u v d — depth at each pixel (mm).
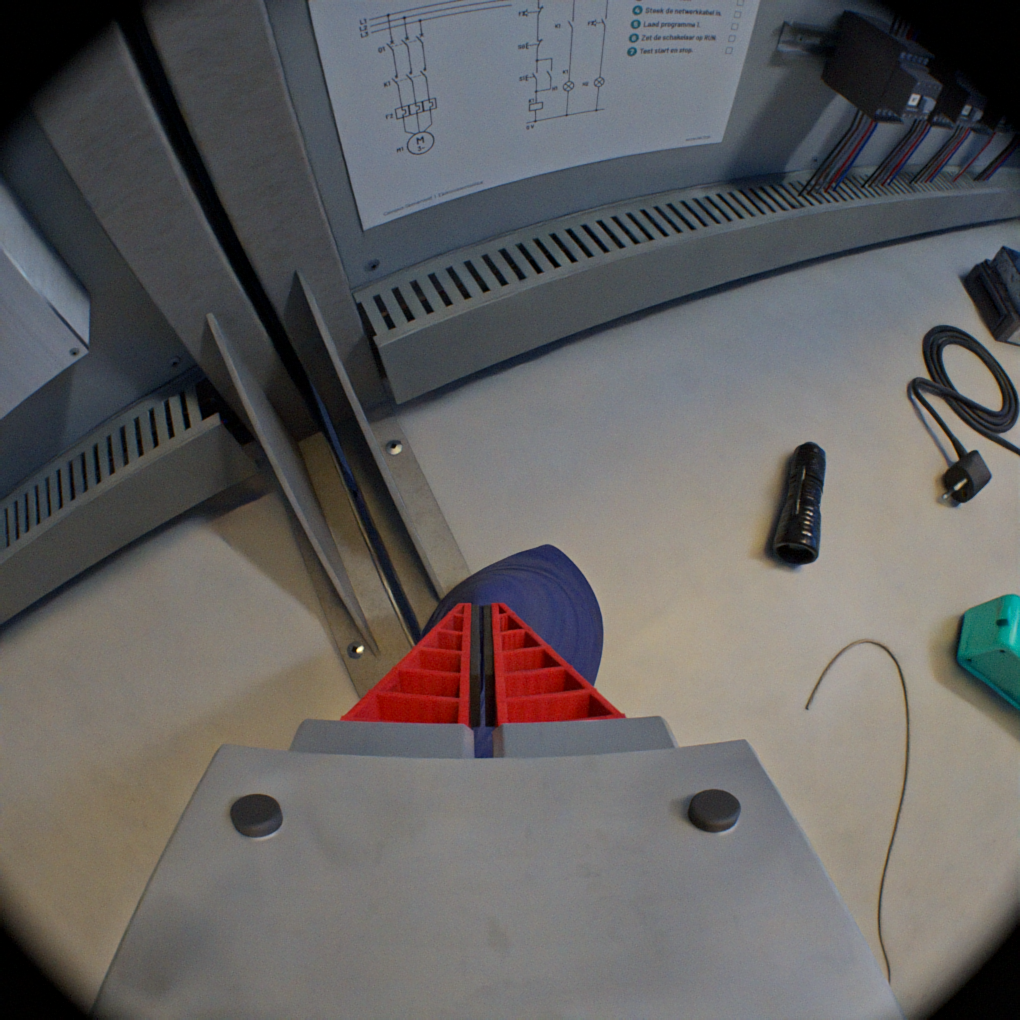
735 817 54
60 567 330
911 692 351
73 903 291
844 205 383
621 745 81
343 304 312
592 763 67
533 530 396
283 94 174
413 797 61
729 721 352
